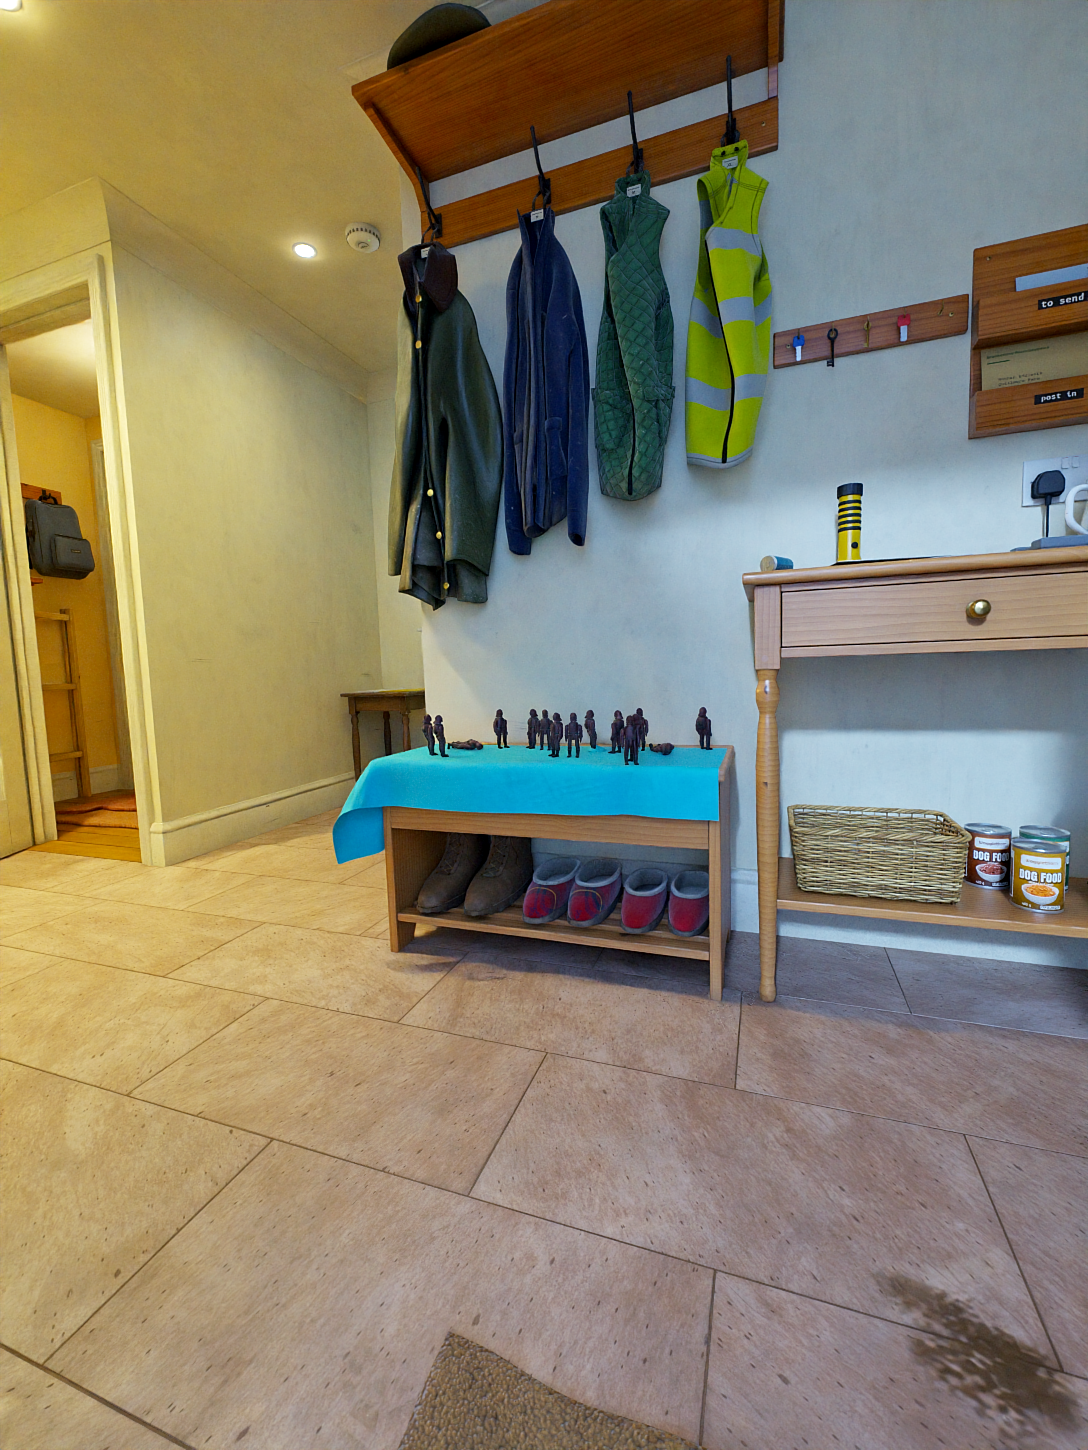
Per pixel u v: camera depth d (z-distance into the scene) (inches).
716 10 46.64
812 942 55.22
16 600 94.64
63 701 134.55
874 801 53.69
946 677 50.98
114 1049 42.65
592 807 46.88
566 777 47.54
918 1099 35.30
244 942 59.14
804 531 53.58
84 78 60.50
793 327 52.40
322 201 77.25
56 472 133.26
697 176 53.84
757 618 43.10
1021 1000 44.97
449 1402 21.06
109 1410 21.54
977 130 46.92
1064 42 44.74
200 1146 33.56
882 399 50.68
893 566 39.29
